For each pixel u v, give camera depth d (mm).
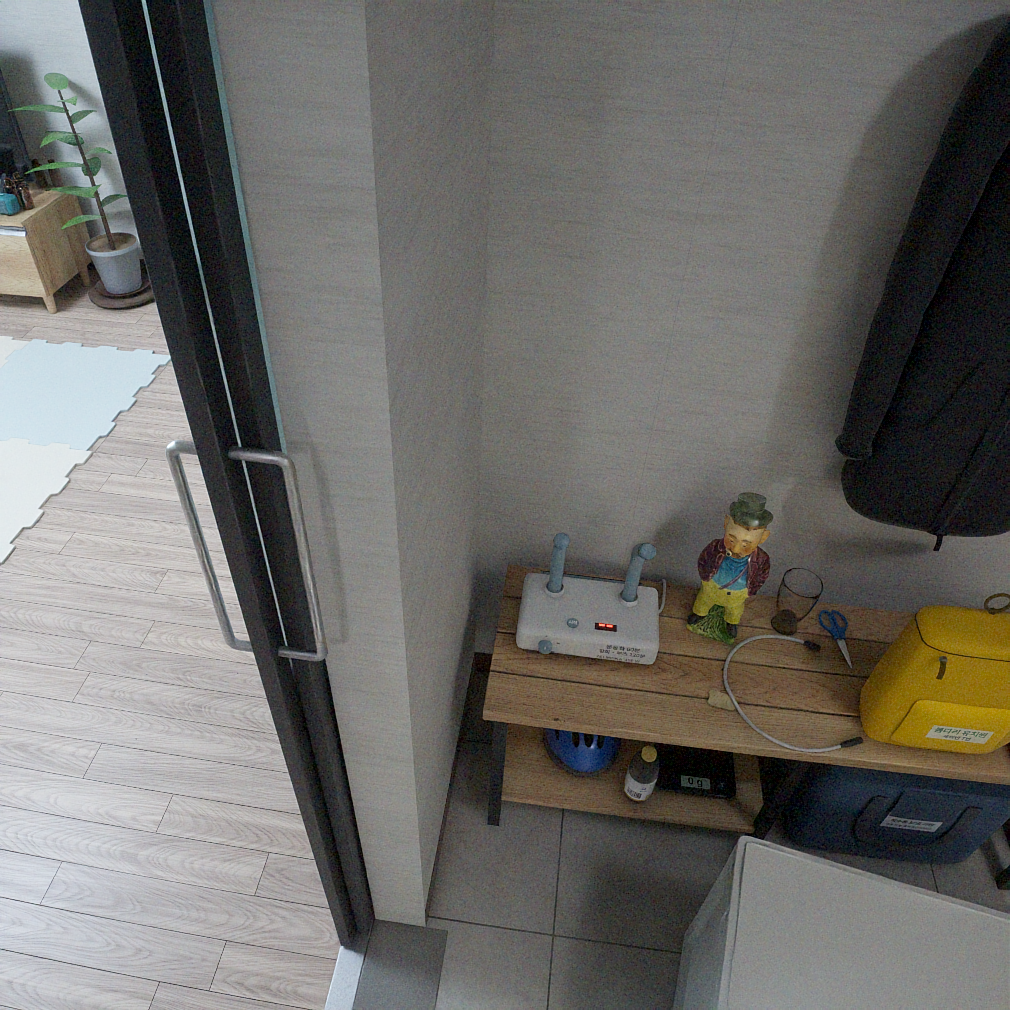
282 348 641
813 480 1427
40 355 2918
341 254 578
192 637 1986
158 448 2548
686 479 1464
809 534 1516
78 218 3007
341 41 480
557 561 1402
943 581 1553
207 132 503
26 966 1399
